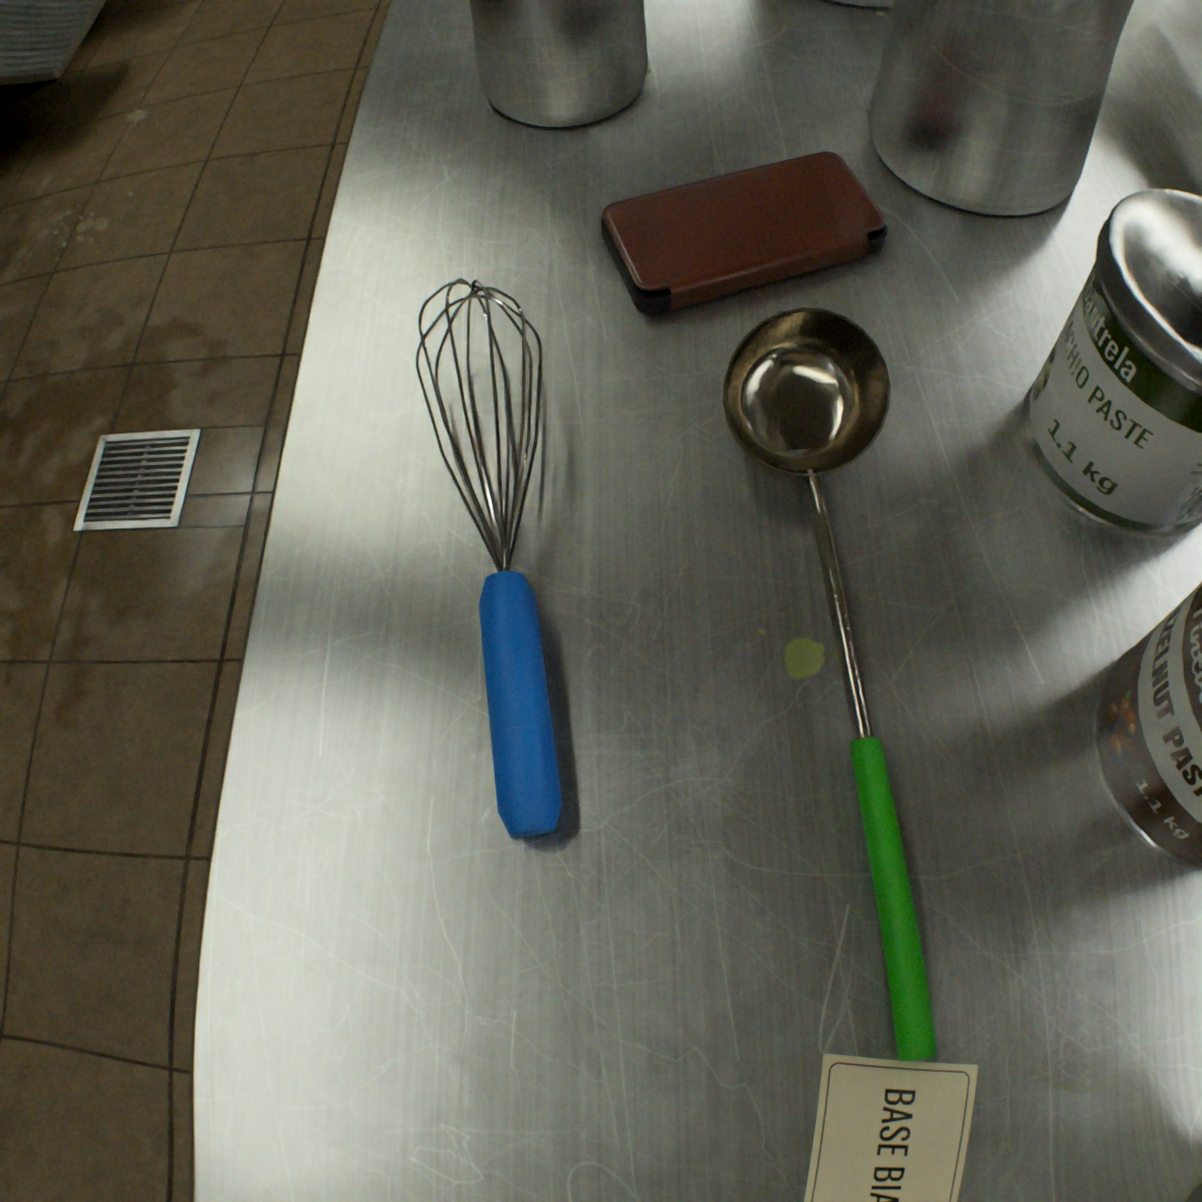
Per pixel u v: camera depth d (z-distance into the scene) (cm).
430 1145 32.2
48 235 187.1
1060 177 49.6
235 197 186.4
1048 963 34.2
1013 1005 33.6
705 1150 31.9
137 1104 110.0
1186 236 35.1
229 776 38.7
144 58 220.2
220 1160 31.6
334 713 39.9
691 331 48.8
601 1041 33.7
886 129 52.1
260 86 205.5
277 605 42.3
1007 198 50.5
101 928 121.4
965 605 41.1
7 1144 107.4
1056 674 39.5
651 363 47.9
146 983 118.1
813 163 52.1
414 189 54.5
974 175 49.7
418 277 51.2
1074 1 37.8
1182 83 60.1
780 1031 33.7
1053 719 38.6
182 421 160.1
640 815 37.4
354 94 200.7
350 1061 33.6
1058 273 50.0
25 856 126.0
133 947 120.3
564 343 48.7
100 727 135.0
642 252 49.3
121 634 141.9
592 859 36.7
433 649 41.0
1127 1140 30.6
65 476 156.0
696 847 36.8
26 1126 108.2
